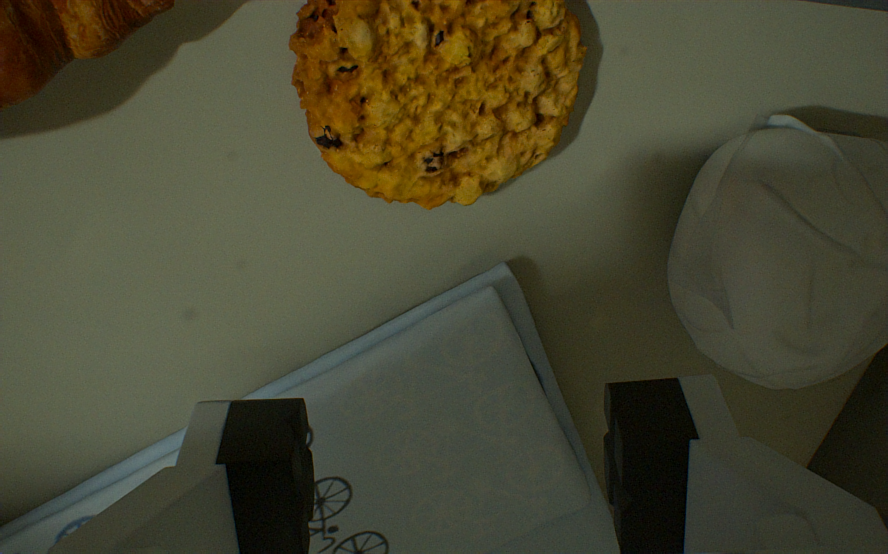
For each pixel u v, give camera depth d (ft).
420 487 1.242
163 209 1.040
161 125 1.000
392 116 1.018
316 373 1.148
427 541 1.283
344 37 0.965
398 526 1.260
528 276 1.206
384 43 0.984
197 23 0.965
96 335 1.082
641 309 1.278
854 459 1.813
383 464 1.206
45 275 1.035
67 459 1.140
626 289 1.256
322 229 1.101
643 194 1.199
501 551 1.362
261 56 0.997
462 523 1.284
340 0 0.964
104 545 0.440
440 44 1.001
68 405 1.110
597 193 1.181
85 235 1.028
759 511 0.459
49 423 1.113
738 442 0.483
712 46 1.135
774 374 1.149
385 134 1.032
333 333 1.165
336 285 1.137
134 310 1.081
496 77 1.041
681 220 1.162
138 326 1.091
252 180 1.053
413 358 1.131
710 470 0.480
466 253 1.167
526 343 1.206
